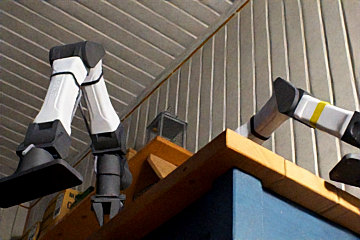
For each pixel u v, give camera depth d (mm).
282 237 992
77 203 2685
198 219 1035
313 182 1043
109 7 2733
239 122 2227
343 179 1068
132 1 2702
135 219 1130
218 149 970
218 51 2616
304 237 1026
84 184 3287
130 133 3039
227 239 913
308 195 1045
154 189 1095
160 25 2797
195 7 2710
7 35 2887
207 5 2709
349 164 1035
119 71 3043
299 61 2065
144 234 1168
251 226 937
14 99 3225
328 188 1061
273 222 997
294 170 1027
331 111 1253
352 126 1150
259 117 1495
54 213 2797
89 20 2795
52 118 1230
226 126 2297
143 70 3030
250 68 2322
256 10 2489
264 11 2428
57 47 1396
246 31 2481
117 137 1521
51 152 1175
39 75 3080
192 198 1069
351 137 1150
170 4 2707
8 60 3011
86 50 1371
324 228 1073
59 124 1215
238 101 2292
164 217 1119
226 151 965
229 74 2442
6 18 2809
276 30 2284
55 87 1299
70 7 2743
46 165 1086
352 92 1765
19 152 1180
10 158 3631
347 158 1024
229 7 2682
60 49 1387
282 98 1396
